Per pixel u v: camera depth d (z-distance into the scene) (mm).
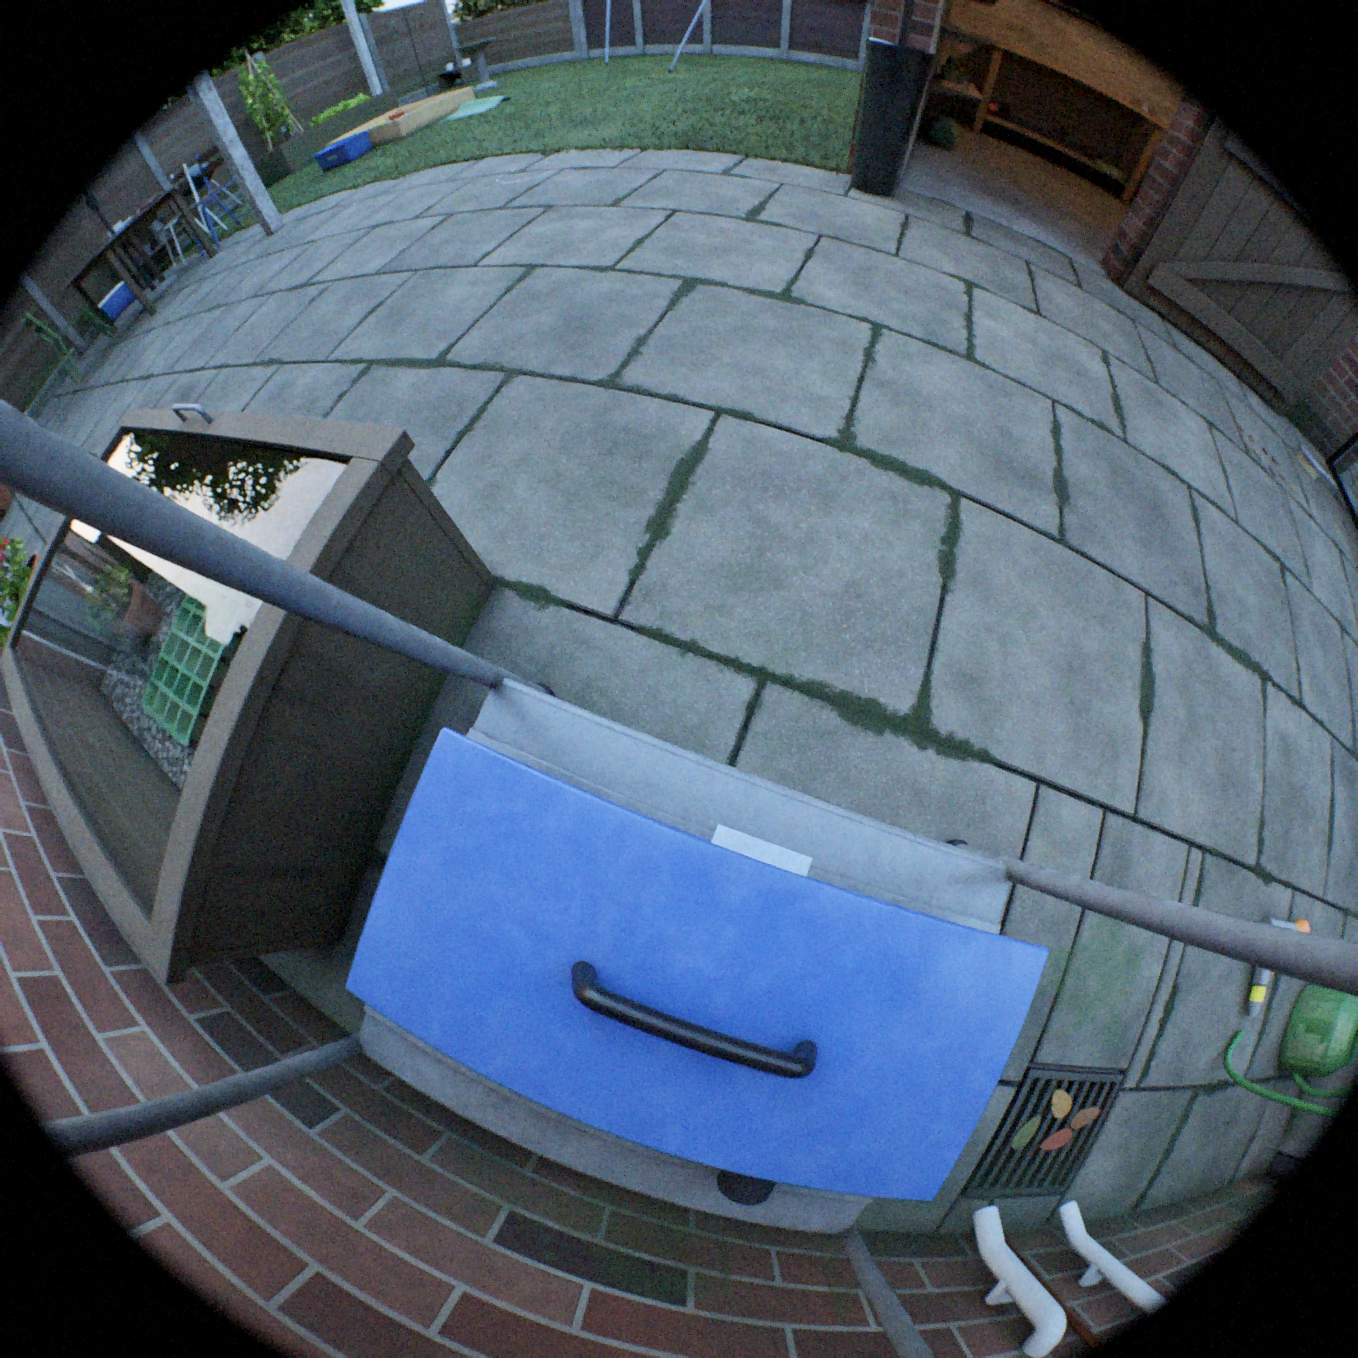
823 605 713
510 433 829
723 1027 250
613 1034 250
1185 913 192
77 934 283
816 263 1000
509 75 3118
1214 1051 446
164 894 292
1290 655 666
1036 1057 507
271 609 369
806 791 639
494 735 493
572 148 1430
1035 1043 513
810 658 690
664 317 926
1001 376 872
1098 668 674
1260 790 587
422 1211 291
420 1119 443
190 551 140
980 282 1007
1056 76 1160
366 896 605
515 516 772
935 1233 417
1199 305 892
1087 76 1016
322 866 518
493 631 715
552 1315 213
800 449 798
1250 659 667
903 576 724
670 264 998
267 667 364
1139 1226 302
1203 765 614
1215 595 712
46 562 460
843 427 812
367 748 560
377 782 599
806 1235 418
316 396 922
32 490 62
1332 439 829
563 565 742
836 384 848
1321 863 515
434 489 799
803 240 1042
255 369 1011
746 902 271
